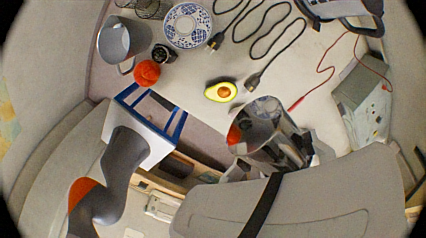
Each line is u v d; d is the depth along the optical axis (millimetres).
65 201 515
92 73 1243
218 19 290
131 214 1048
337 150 568
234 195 101
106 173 406
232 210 89
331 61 312
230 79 393
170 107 1147
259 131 106
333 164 59
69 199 210
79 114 1239
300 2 217
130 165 490
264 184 90
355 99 270
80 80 1104
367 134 312
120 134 514
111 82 1335
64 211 476
